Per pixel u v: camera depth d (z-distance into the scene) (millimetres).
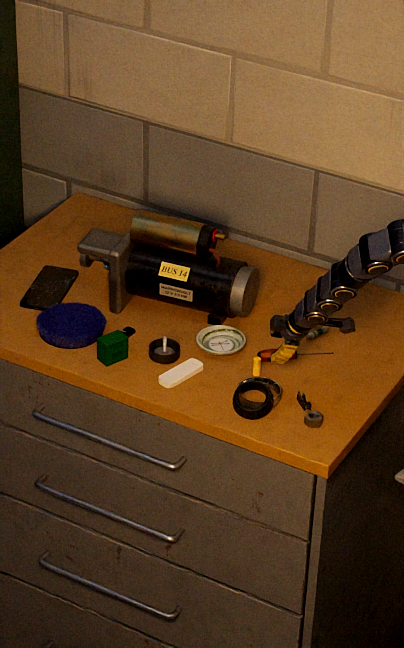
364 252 2555
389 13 2973
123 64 3346
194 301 3117
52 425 3131
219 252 3383
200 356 3062
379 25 2996
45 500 3257
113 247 3167
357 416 2917
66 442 3135
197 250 3082
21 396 3135
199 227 3079
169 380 2973
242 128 3274
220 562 3082
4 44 3417
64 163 3570
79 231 3440
